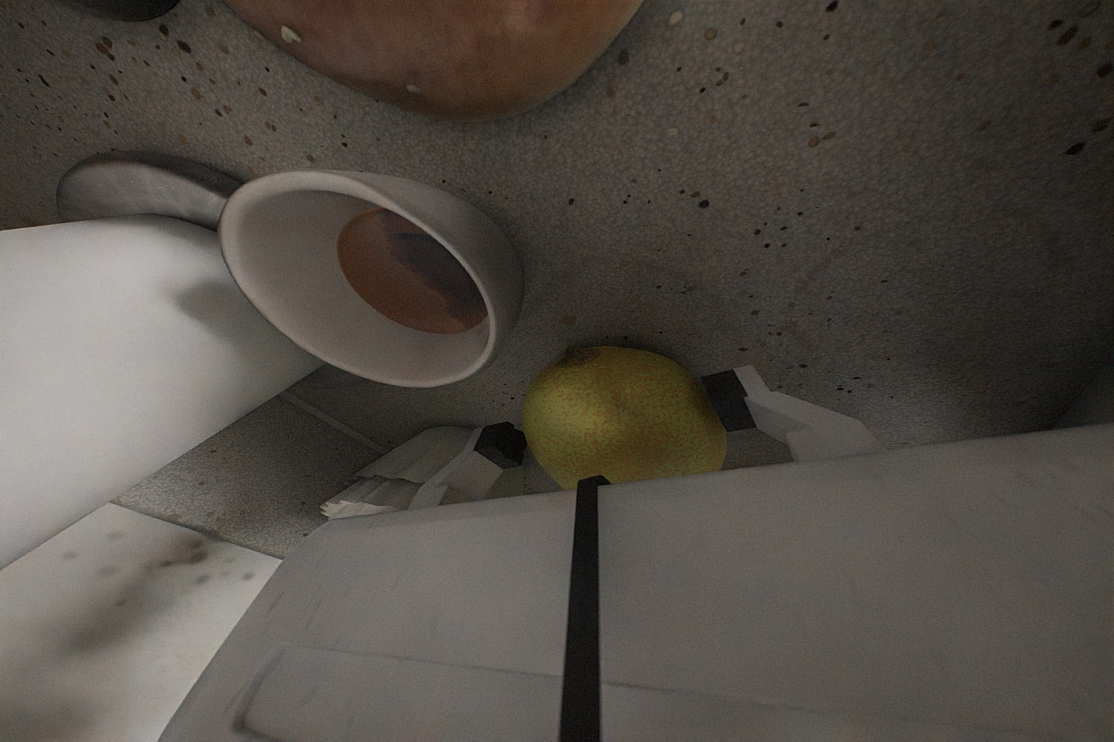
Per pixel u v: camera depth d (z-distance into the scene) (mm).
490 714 52
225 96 105
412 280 112
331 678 69
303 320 107
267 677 76
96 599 163
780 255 108
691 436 104
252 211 77
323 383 199
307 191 72
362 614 76
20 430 81
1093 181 82
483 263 76
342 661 71
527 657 55
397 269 109
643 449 101
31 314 86
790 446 73
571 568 58
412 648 64
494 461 131
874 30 71
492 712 52
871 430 157
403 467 185
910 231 97
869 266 106
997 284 102
